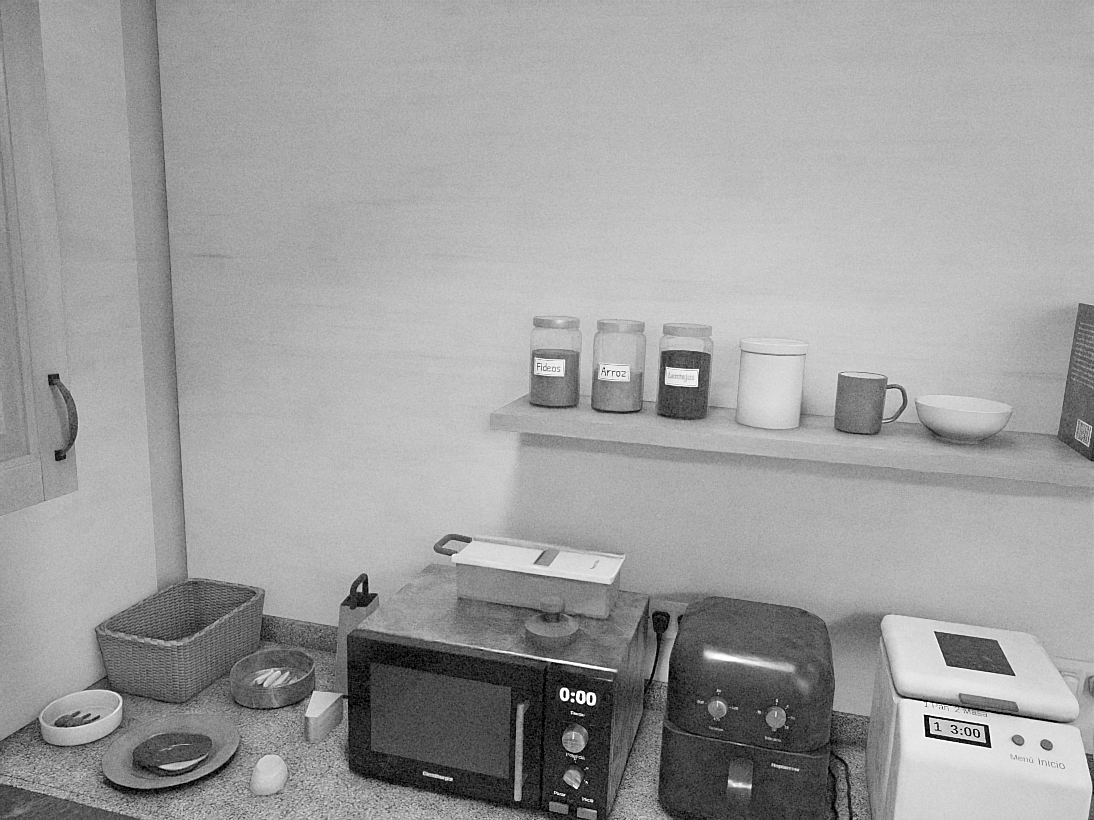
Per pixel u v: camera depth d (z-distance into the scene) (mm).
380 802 1434
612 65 1552
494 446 1756
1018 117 1392
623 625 1515
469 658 1386
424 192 1695
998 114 1399
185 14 1765
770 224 1528
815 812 1343
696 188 1551
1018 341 1454
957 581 1555
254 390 1890
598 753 1354
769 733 1333
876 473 1558
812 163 1490
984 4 1376
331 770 1515
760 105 1496
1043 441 1403
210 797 1431
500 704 1396
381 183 1717
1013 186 1413
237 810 1401
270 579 1973
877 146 1457
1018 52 1375
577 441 1705
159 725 1601
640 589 1727
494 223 1668
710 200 1549
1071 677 1506
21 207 1142
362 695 1458
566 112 1590
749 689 1330
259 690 1686
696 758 1375
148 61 1776
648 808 1443
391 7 1644
